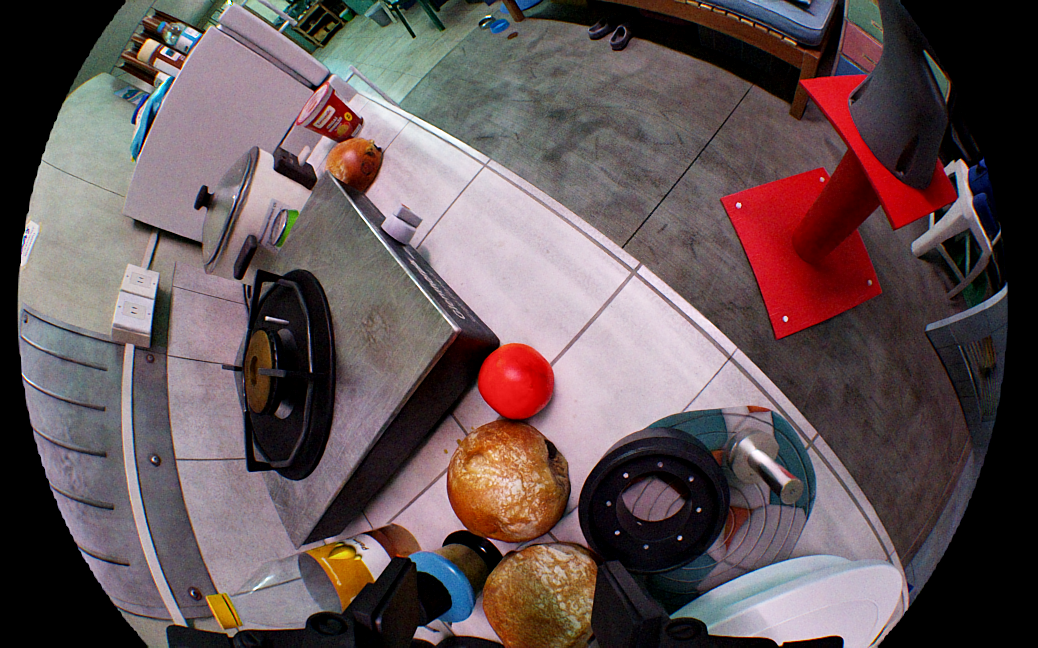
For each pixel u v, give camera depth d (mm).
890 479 430
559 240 277
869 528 100
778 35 548
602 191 1122
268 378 247
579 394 245
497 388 216
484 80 1549
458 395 268
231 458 327
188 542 175
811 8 387
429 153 379
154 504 165
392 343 221
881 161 247
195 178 448
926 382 417
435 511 278
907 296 520
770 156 849
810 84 323
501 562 204
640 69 1142
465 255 318
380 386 219
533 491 195
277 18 3151
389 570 73
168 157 362
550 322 267
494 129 1420
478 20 1785
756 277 826
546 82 1350
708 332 211
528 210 297
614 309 246
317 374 237
